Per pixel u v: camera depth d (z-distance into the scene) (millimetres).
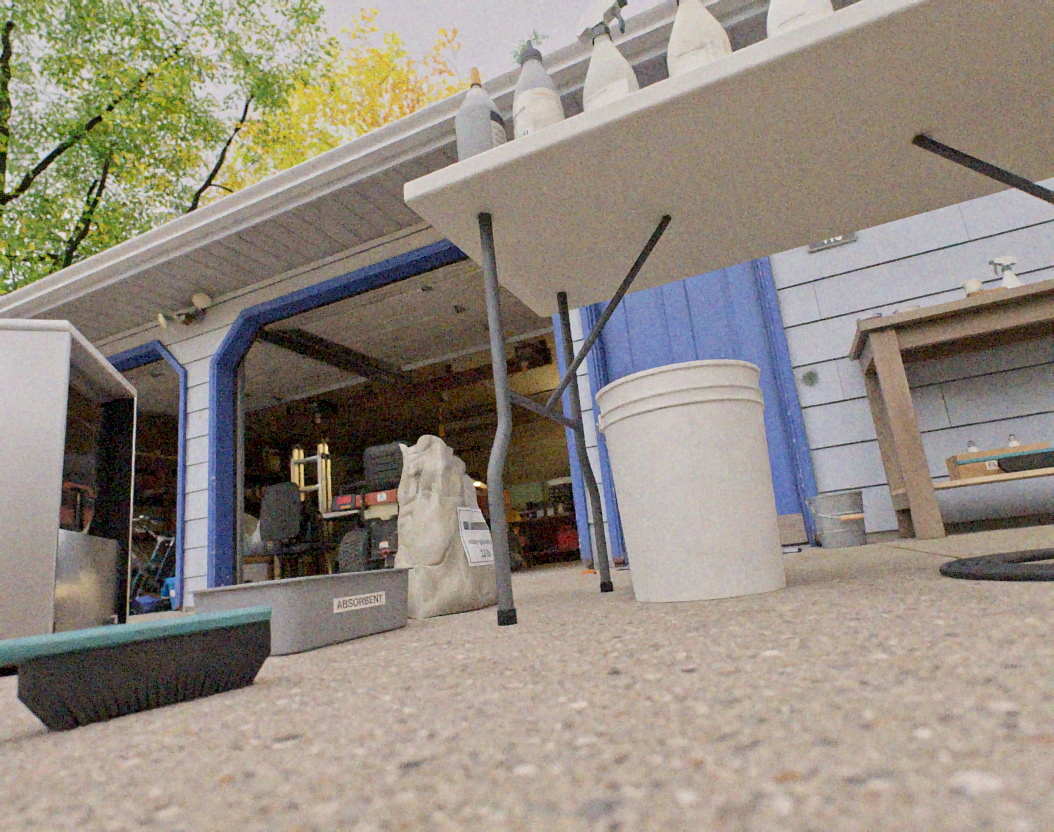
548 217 1103
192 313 4756
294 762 308
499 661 552
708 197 1098
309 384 6953
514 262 1254
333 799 249
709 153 973
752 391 986
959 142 1021
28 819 267
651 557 950
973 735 238
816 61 807
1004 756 215
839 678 351
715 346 3184
